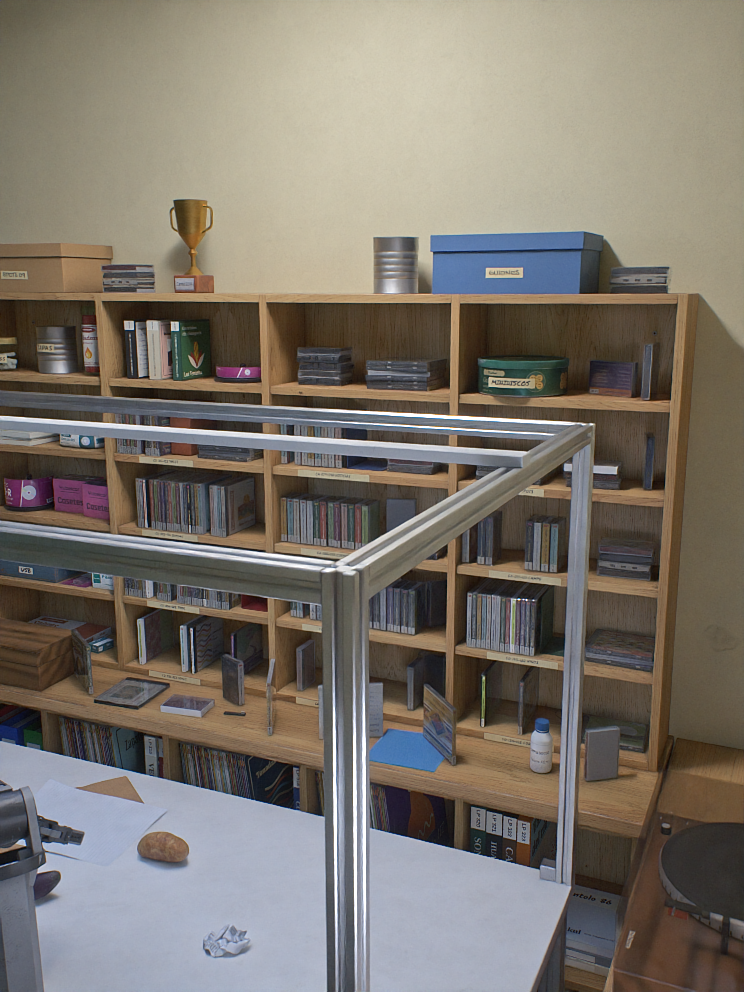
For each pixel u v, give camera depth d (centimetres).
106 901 174.1
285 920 168.6
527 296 190.7
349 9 213.1
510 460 122.0
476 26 203.1
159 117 237.2
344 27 214.3
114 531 244.4
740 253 191.6
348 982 85.4
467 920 168.5
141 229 245.7
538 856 204.2
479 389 202.2
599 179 199.3
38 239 259.1
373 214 220.2
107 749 239.2
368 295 204.1
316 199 225.0
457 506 100.8
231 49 226.1
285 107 223.6
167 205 241.3
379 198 218.9
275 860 185.9
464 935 164.7
